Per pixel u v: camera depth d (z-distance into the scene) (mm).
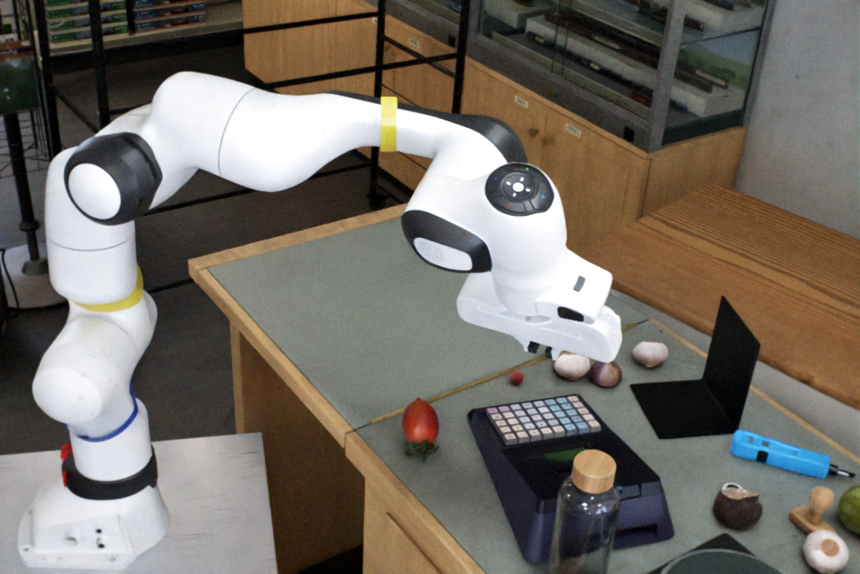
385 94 4182
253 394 2228
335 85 4509
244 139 1163
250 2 4989
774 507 1526
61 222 1310
